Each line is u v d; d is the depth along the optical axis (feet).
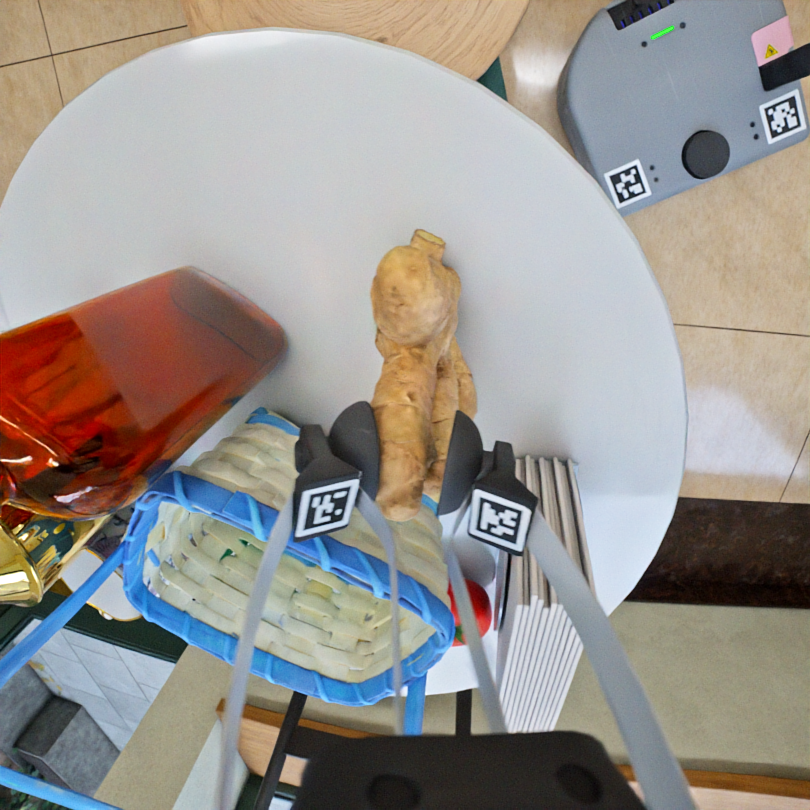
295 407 1.049
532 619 0.671
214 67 0.745
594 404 0.916
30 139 3.196
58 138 0.849
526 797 0.166
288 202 0.842
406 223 0.824
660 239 2.801
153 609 0.913
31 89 3.009
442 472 0.649
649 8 1.986
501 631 0.924
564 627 0.669
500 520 0.463
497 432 0.985
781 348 2.937
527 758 0.188
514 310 0.862
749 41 1.839
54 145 0.858
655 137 2.122
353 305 0.915
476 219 0.800
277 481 0.787
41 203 0.926
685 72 1.956
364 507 0.457
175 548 0.983
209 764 2.873
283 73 0.735
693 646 3.429
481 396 0.954
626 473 0.974
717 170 2.087
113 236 0.934
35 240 0.973
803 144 2.365
